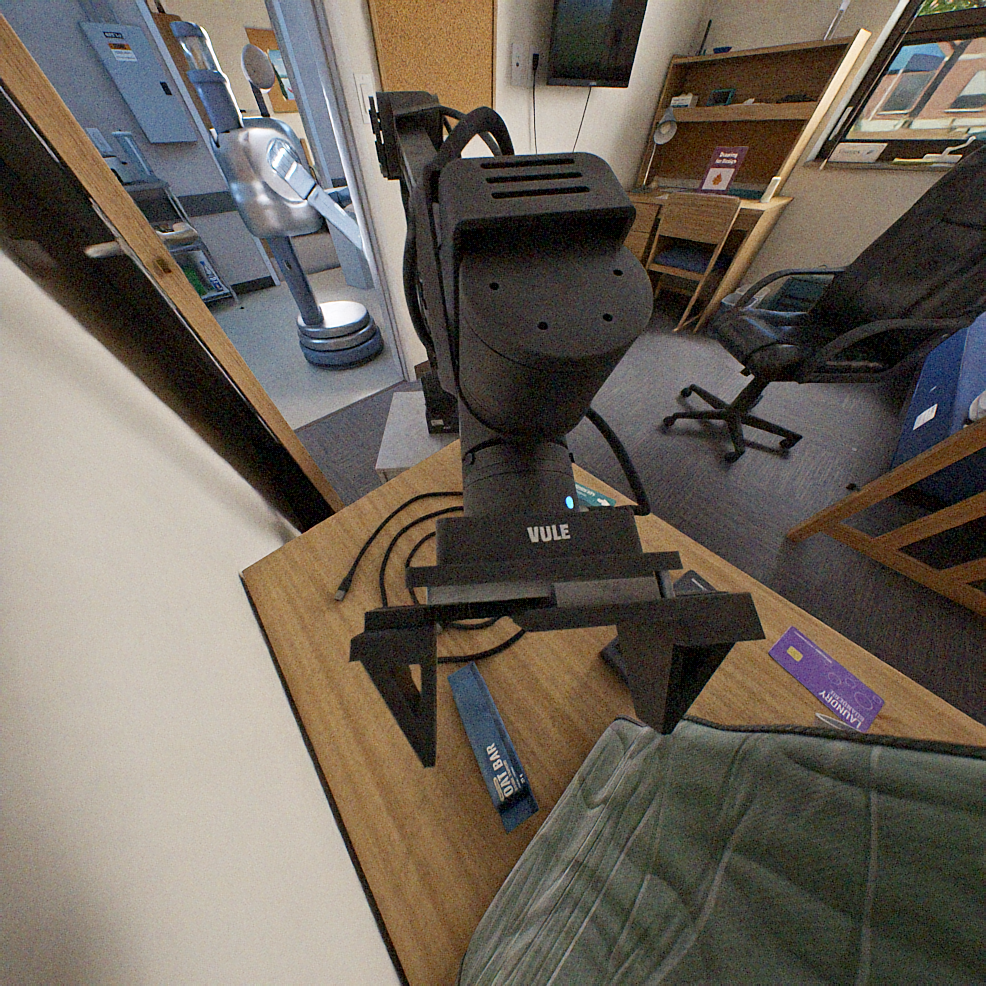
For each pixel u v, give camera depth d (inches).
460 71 49.18
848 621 40.22
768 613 13.60
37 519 7.52
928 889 2.36
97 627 7.06
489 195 3.17
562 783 10.29
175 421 23.45
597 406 71.44
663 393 74.12
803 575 44.34
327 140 117.01
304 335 80.95
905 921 2.35
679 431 65.11
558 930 5.16
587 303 3.16
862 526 49.28
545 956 4.95
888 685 11.80
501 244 3.39
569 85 57.13
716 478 56.50
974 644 38.16
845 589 42.90
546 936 5.26
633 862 4.99
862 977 2.34
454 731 11.23
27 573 6.47
